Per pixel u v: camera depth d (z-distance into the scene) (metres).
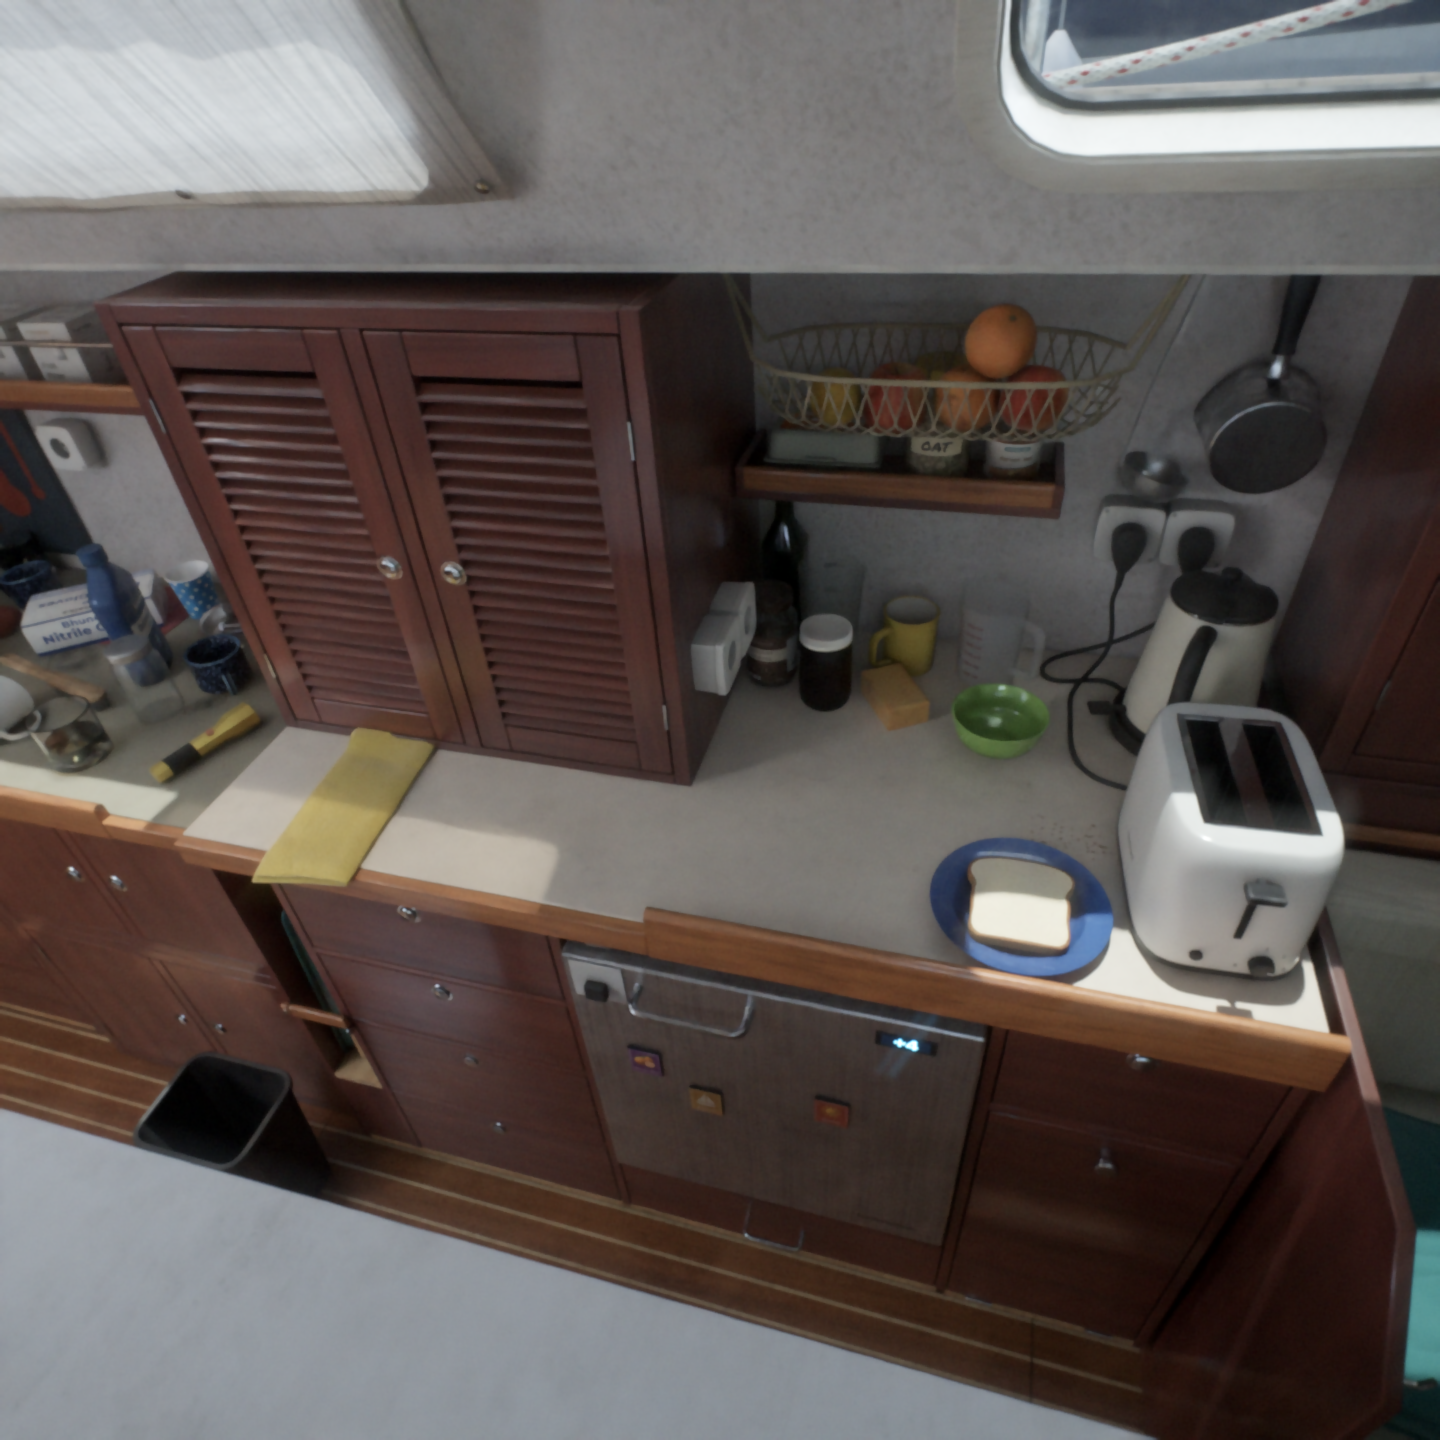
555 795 1.240
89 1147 0.878
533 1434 0.682
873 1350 1.494
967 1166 1.208
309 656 1.287
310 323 0.957
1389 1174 0.800
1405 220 0.702
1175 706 1.023
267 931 1.390
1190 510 1.199
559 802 1.229
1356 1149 0.852
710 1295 1.571
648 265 0.897
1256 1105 0.970
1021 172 0.723
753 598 1.262
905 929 1.033
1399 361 1.022
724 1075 1.206
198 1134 1.677
